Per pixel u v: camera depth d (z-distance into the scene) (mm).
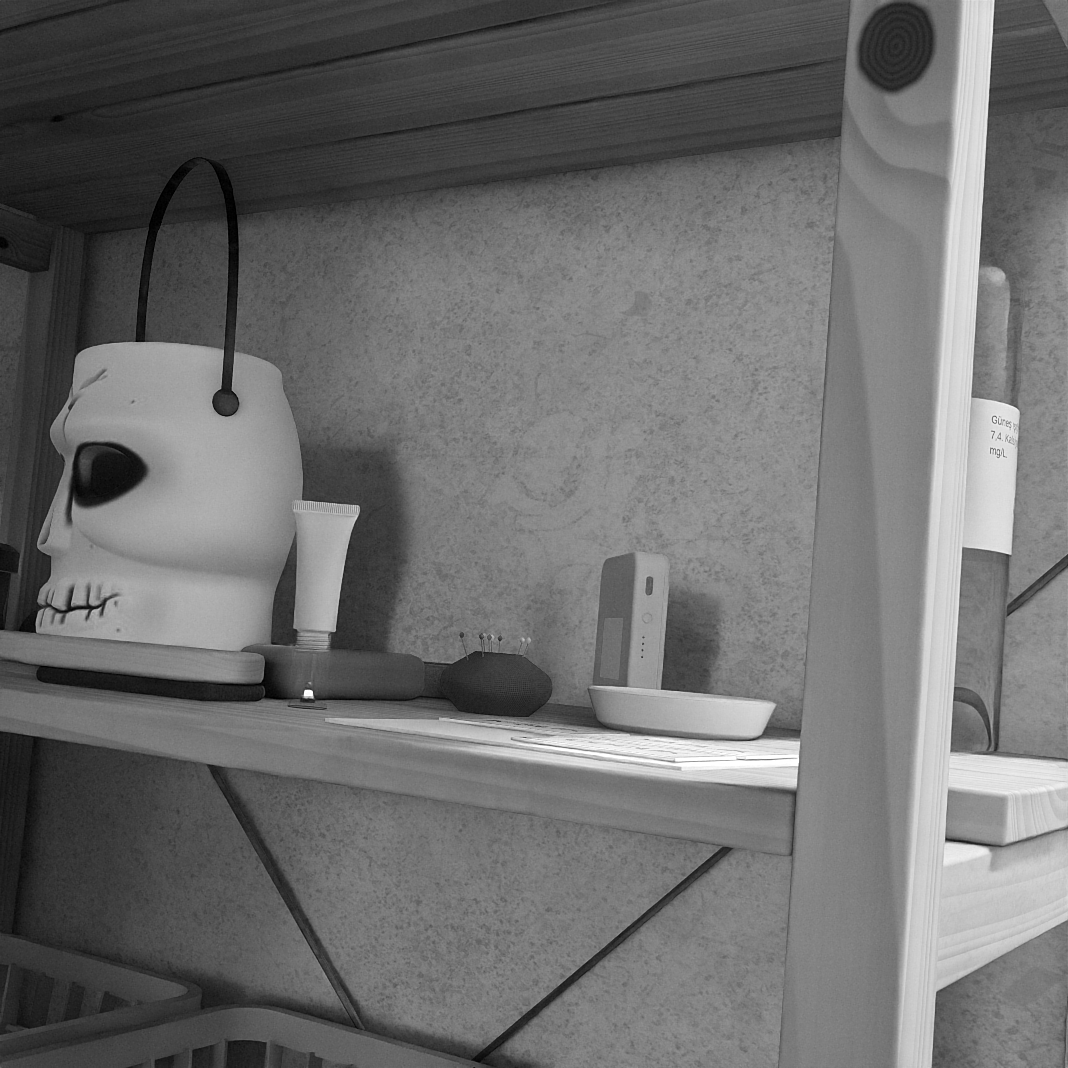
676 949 883
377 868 1014
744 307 907
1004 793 473
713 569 898
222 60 826
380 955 1004
